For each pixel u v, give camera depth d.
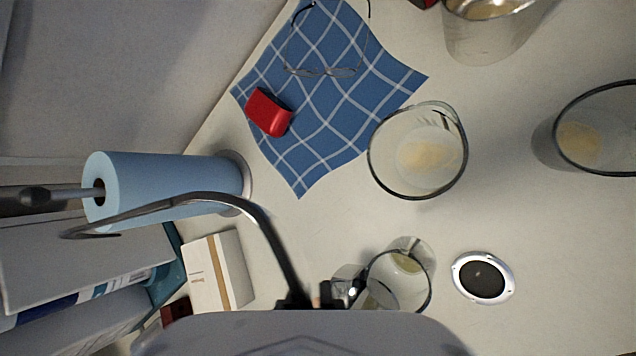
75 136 0.482
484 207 0.330
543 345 0.307
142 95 0.489
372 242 0.407
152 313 0.720
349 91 0.418
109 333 0.630
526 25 0.250
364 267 0.380
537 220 0.304
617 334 0.279
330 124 0.438
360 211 0.416
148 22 0.398
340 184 0.432
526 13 0.226
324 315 0.089
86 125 0.476
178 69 0.487
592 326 0.287
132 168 0.362
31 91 0.391
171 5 0.397
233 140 0.559
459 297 0.347
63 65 0.385
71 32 0.360
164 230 0.647
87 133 0.489
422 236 0.369
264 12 0.493
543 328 0.306
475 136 0.332
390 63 0.383
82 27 0.362
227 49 0.512
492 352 0.331
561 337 0.299
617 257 0.276
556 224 0.297
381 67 0.390
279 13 0.513
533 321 0.310
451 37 0.284
